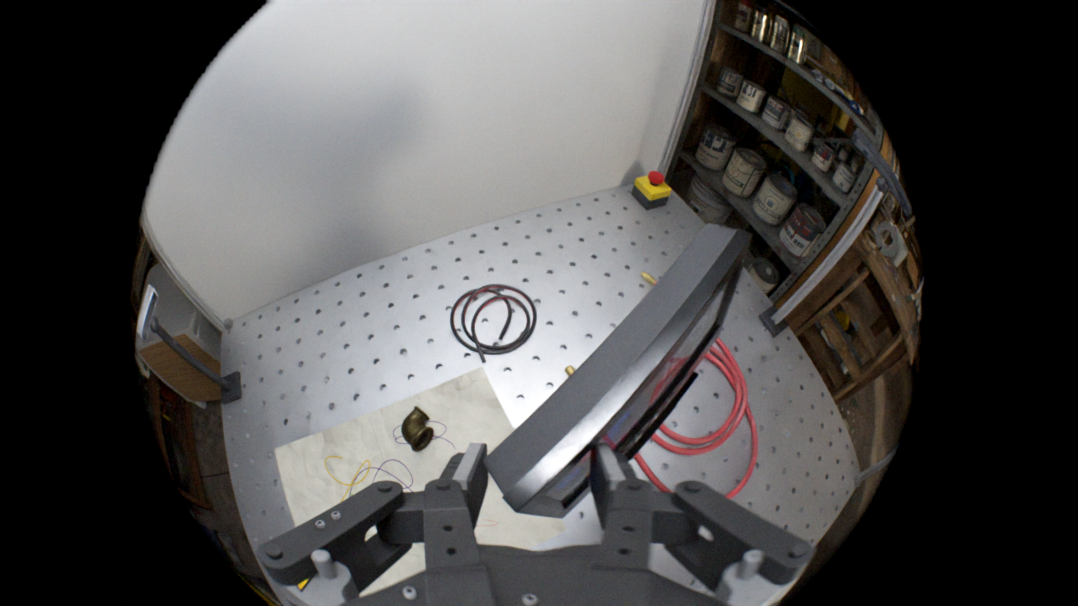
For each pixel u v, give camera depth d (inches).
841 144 39.53
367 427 19.47
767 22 28.86
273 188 17.31
